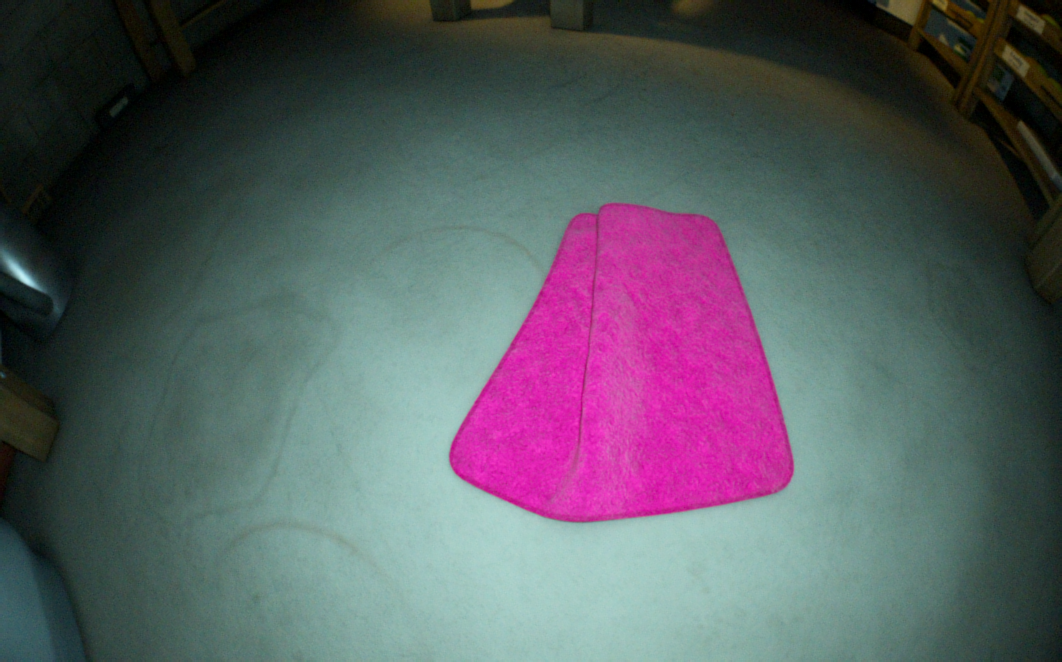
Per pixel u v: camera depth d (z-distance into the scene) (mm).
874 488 252
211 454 291
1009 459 228
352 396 320
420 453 295
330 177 474
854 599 207
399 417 310
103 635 160
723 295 351
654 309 344
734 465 274
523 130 496
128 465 277
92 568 203
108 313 388
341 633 220
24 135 535
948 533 212
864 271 365
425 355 338
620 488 267
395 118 537
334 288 379
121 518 244
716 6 838
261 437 301
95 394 320
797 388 305
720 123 503
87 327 379
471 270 381
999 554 178
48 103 598
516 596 240
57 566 185
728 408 297
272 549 251
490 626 228
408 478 285
